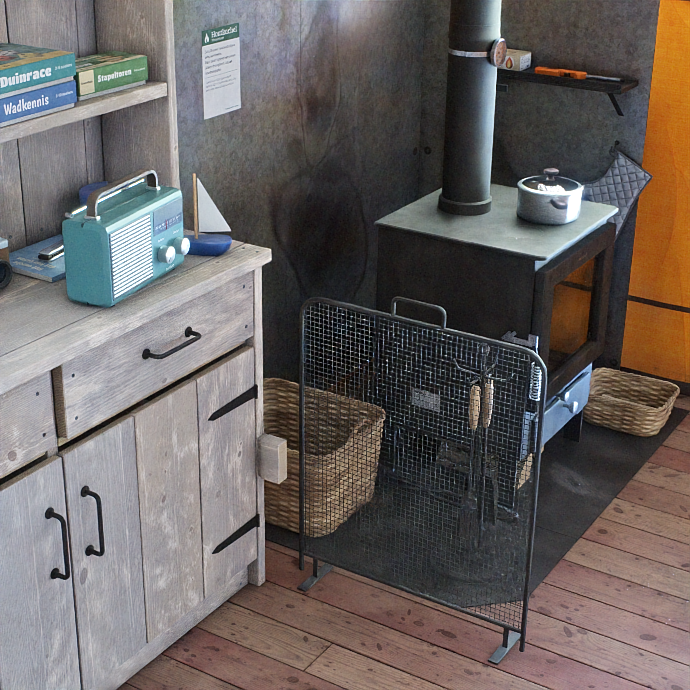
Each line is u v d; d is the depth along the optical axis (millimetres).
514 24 3800
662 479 3583
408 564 2945
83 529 2466
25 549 2337
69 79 2480
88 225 2380
